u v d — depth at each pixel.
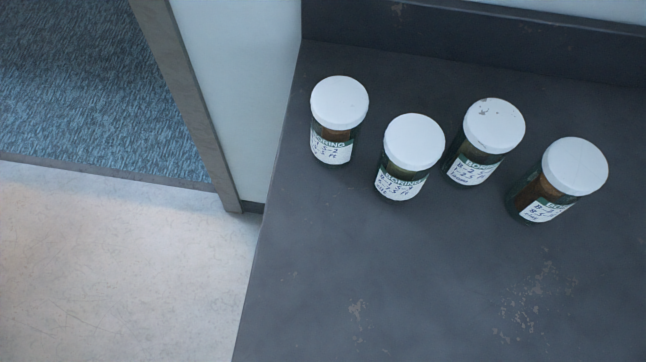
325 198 0.587
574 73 0.664
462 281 0.550
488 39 0.629
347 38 0.670
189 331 1.368
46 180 1.545
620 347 0.526
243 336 0.517
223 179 1.266
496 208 0.589
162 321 1.377
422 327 0.527
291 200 0.584
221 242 1.480
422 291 0.544
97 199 1.524
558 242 0.574
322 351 0.513
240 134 1.040
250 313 0.527
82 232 1.478
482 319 0.533
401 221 0.578
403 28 0.635
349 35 0.664
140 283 1.420
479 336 0.526
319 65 0.670
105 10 1.848
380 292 0.542
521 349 0.521
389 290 0.543
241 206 1.474
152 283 1.421
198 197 1.539
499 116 0.496
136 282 1.420
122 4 1.864
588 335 0.530
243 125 1.000
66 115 1.649
